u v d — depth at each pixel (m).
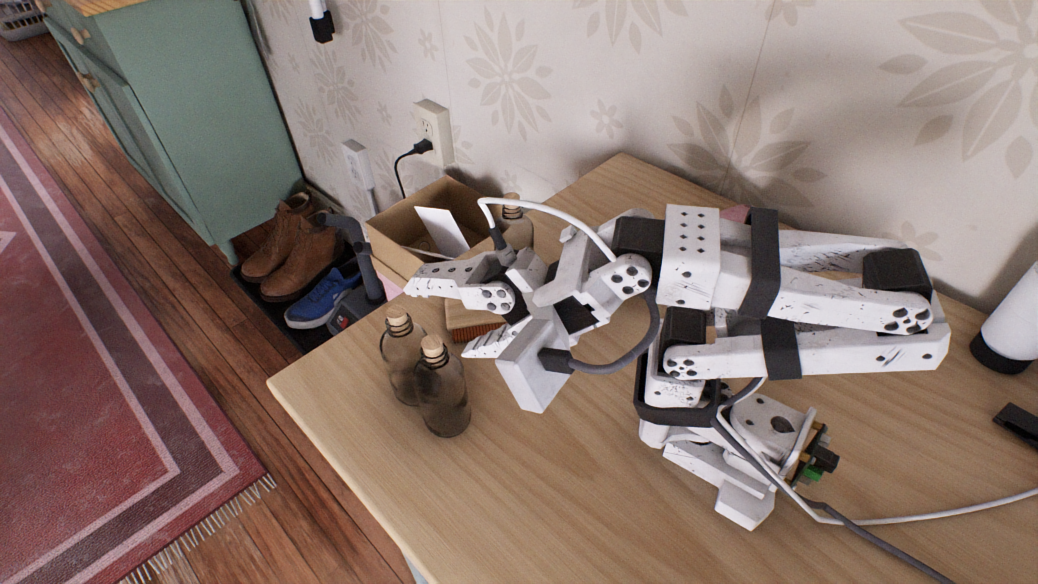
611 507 0.410
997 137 0.468
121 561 1.136
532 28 0.774
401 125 1.180
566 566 0.383
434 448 0.449
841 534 0.391
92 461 1.296
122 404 1.405
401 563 1.119
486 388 0.488
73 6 1.229
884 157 0.538
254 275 1.664
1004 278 0.519
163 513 1.203
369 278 1.425
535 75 0.818
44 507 1.222
